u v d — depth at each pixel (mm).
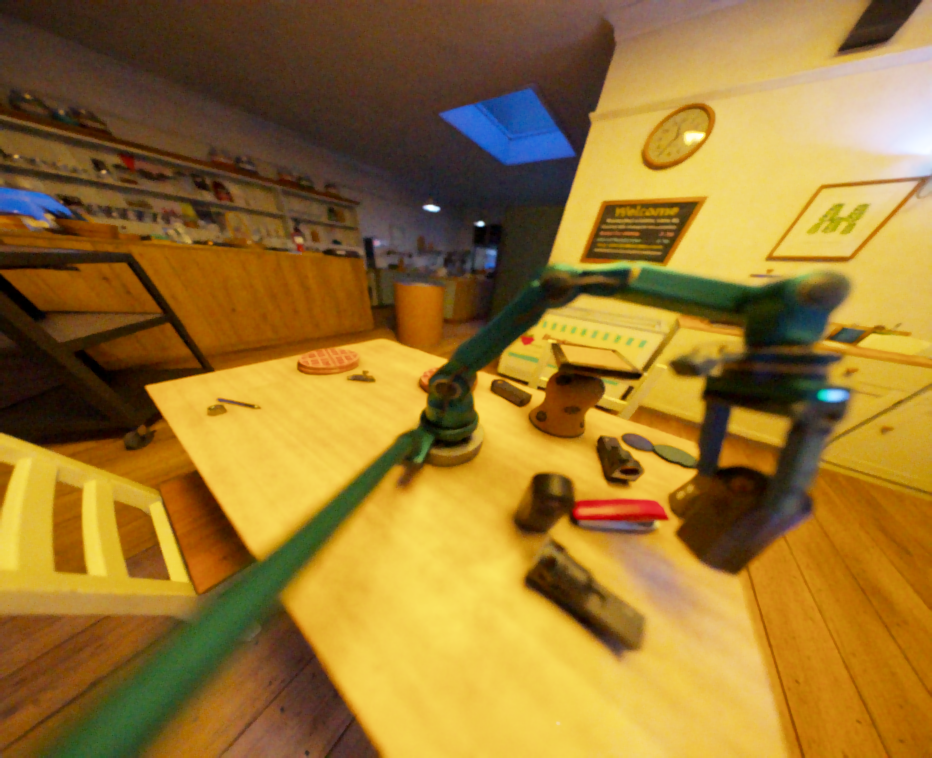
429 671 219
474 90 1975
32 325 825
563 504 282
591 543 337
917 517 1187
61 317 1166
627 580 300
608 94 1489
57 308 1501
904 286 1244
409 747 184
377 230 4445
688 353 211
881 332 1283
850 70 1066
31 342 828
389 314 4332
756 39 1154
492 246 4150
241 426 490
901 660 703
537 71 1727
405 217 4742
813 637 733
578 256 1986
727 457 1482
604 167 1652
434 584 279
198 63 1969
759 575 880
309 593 262
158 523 545
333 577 276
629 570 310
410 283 2386
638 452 525
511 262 2423
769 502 203
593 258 1927
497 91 1957
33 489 377
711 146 1369
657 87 1376
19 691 530
